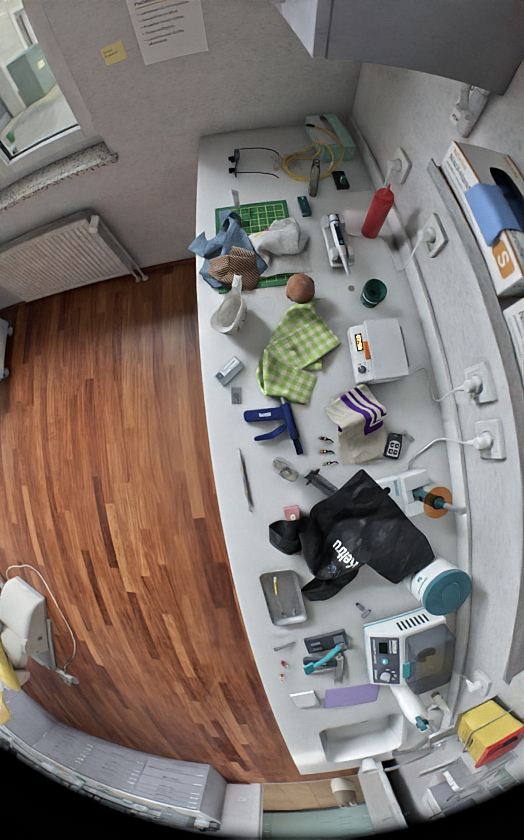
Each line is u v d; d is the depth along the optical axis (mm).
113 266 1519
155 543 1380
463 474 621
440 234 603
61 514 1372
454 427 654
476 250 341
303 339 750
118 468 1479
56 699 753
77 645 1079
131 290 1749
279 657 535
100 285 1755
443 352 696
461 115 394
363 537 596
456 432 648
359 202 875
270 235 778
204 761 712
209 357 737
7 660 485
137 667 1092
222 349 743
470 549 570
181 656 1164
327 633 555
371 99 742
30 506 1358
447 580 459
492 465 524
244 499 655
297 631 563
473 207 328
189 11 435
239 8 461
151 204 1258
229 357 739
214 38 556
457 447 643
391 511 620
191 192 1250
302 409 713
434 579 470
